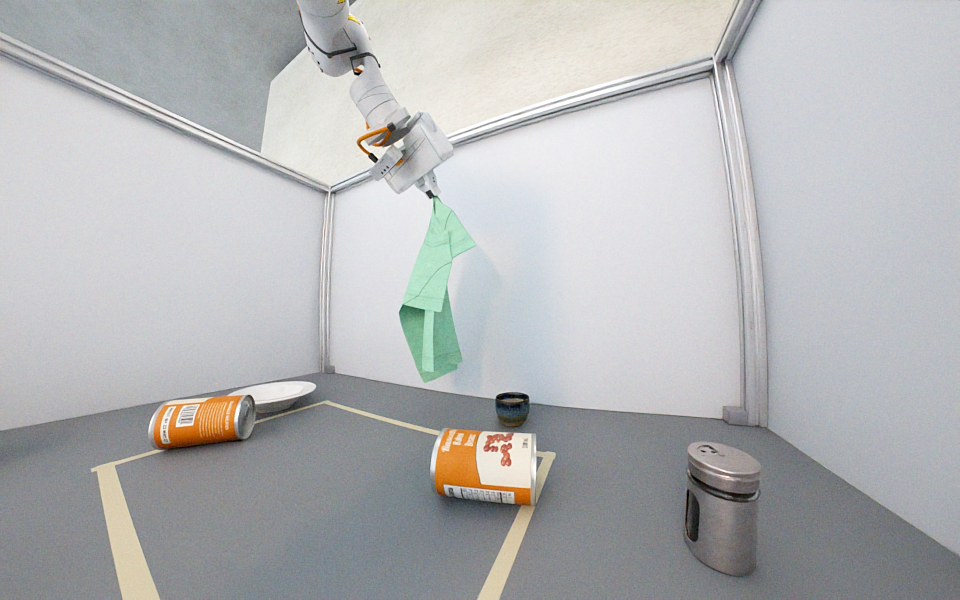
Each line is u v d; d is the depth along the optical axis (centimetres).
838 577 14.3
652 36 52.6
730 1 45.8
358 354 83.5
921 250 17.1
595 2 58.6
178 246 54.6
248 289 68.9
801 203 29.3
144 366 48.6
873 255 20.9
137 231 48.2
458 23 78.5
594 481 28.2
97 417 40.0
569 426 44.4
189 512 21.1
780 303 34.5
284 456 32.6
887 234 19.6
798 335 31.0
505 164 63.1
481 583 16.5
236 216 66.0
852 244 23.0
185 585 14.7
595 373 52.4
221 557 17.0
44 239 37.3
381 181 82.5
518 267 60.7
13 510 18.8
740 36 36.4
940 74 15.0
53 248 38.1
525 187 60.6
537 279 58.7
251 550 17.9
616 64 56.2
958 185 14.7
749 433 35.9
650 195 48.9
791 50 27.8
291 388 57.1
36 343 36.3
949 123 14.8
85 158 41.3
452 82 78.1
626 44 55.2
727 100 40.8
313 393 62.9
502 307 62.0
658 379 47.2
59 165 38.5
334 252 91.8
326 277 90.9
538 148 59.5
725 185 43.2
